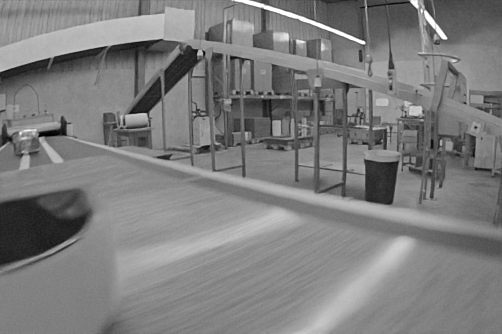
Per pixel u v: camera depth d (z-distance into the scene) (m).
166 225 0.356
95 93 6.579
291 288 0.225
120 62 7.004
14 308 0.078
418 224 0.340
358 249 0.288
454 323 0.154
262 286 0.229
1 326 0.070
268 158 6.480
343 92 3.184
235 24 7.976
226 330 0.172
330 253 0.283
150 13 7.333
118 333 0.153
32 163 0.838
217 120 9.744
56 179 0.591
